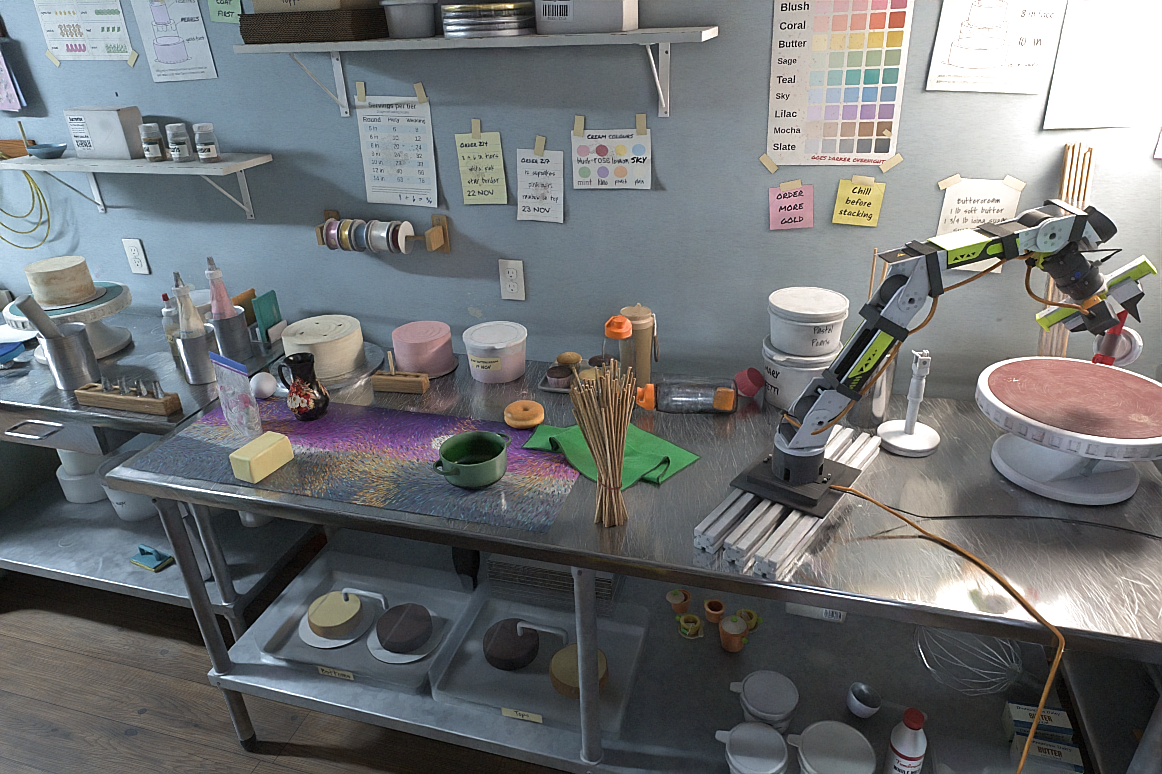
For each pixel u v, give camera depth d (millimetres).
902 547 1347
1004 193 1678
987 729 1732
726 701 1827
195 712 2228
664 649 1980
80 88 2245
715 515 1384
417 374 1961
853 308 1888
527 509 1487
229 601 2191
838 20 1619
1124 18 1483
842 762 1557
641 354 1861
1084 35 1513
